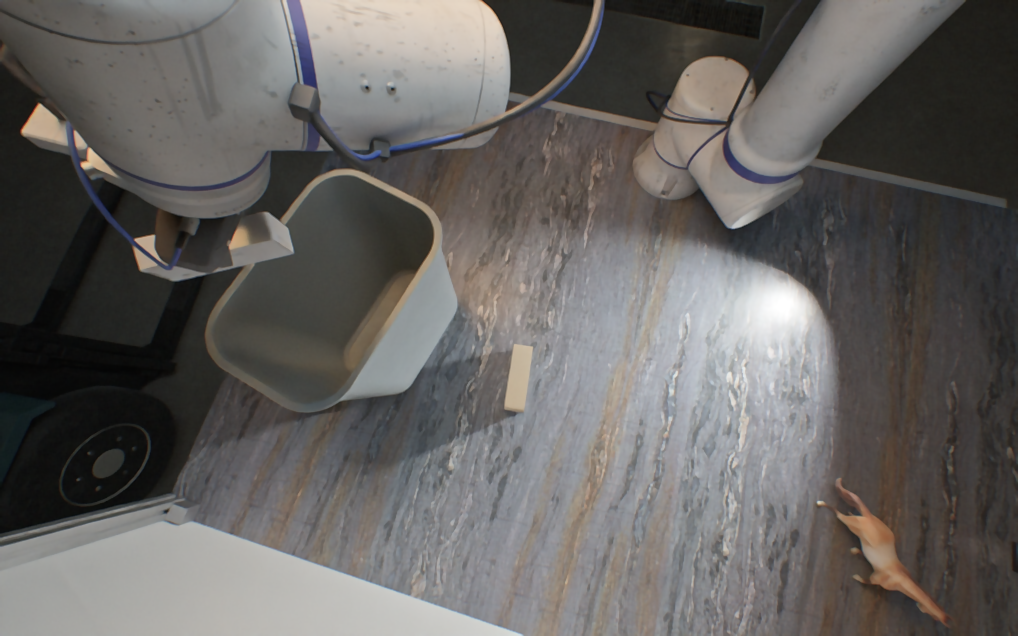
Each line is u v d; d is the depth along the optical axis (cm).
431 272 64.3
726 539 82.5
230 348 59.1
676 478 85.7
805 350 92.2
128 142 19.4
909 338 92.4
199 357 179.1
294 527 84.9
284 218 61.5
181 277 45.1
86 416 131.8
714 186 80.2
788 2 224.9
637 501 84.7
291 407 54.0
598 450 87.5
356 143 24.8
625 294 96.7
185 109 18.0
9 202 202.2
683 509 84.1
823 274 96.9
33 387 130.5
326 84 20.7
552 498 85.2
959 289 95.2
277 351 69.8
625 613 79.5
